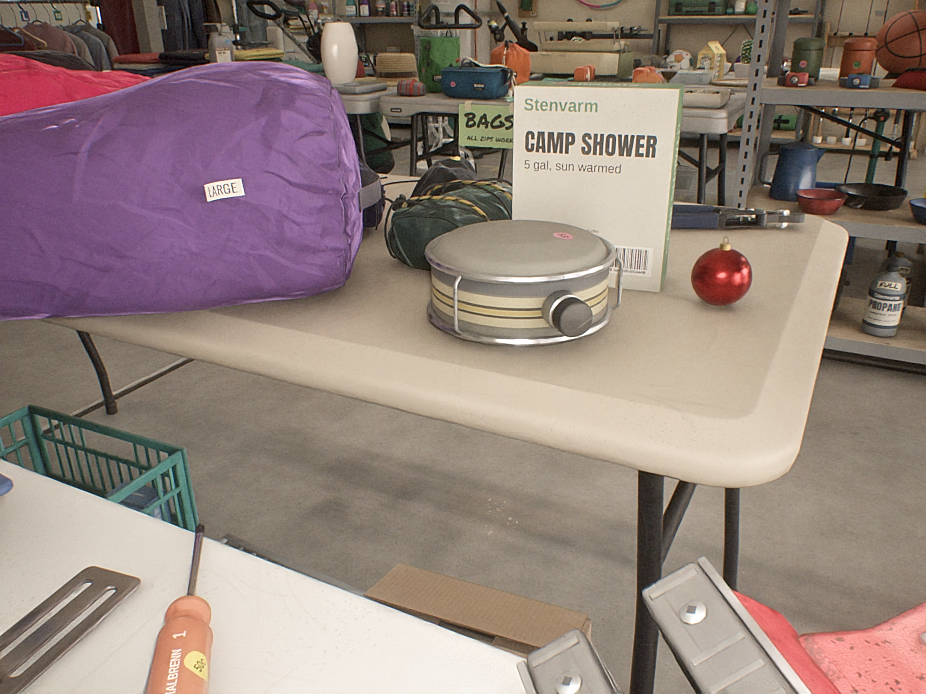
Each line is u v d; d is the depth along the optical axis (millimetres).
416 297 828
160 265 728
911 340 2294
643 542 753
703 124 2250
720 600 160
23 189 695
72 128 705
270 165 714
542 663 168
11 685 349
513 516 1691
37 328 2741
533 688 165
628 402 603
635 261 829
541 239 705
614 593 1465
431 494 1772
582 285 682
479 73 2574
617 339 717
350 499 1758
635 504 1726
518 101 805
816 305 815
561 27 3183
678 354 684
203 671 333
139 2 3993
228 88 729
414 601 1109
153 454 1948
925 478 1805
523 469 1863
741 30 5941
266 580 419
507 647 1062
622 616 1410
